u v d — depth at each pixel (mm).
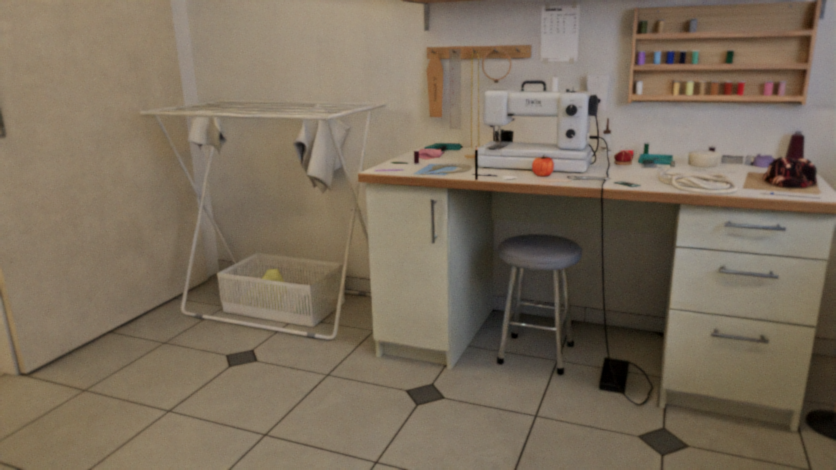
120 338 2711
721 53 2264
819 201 1724
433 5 2614
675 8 2278
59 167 2461
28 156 2338
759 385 1951
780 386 1928
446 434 1998
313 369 2415
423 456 1895
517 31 2517
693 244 1906
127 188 2779
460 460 1873
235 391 2275
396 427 2040
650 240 2555
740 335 1930
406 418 2089
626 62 2399
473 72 2631
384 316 2407
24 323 2382
